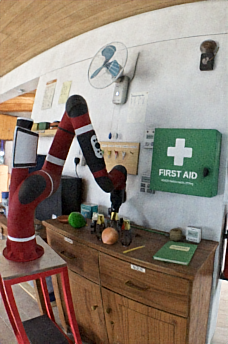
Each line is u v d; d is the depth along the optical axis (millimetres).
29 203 636
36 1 940
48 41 1525
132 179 1243
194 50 1177
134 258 758
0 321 728
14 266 528
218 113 1116
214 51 1141
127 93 1292
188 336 709
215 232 1088
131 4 1204
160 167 1050
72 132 905
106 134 1322
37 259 643
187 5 1215
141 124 1245
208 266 948
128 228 863
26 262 589
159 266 724
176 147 1031
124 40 1342
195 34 1182
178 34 1216
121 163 1253
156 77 1237
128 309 768
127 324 769
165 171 1042
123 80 1250
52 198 1194
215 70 1133
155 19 1279
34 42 1481
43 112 1584
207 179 981
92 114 1374
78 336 676
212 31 1152
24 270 534
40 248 714
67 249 888
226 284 2052
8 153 3530
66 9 1131
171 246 910
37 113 1620
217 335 1238
